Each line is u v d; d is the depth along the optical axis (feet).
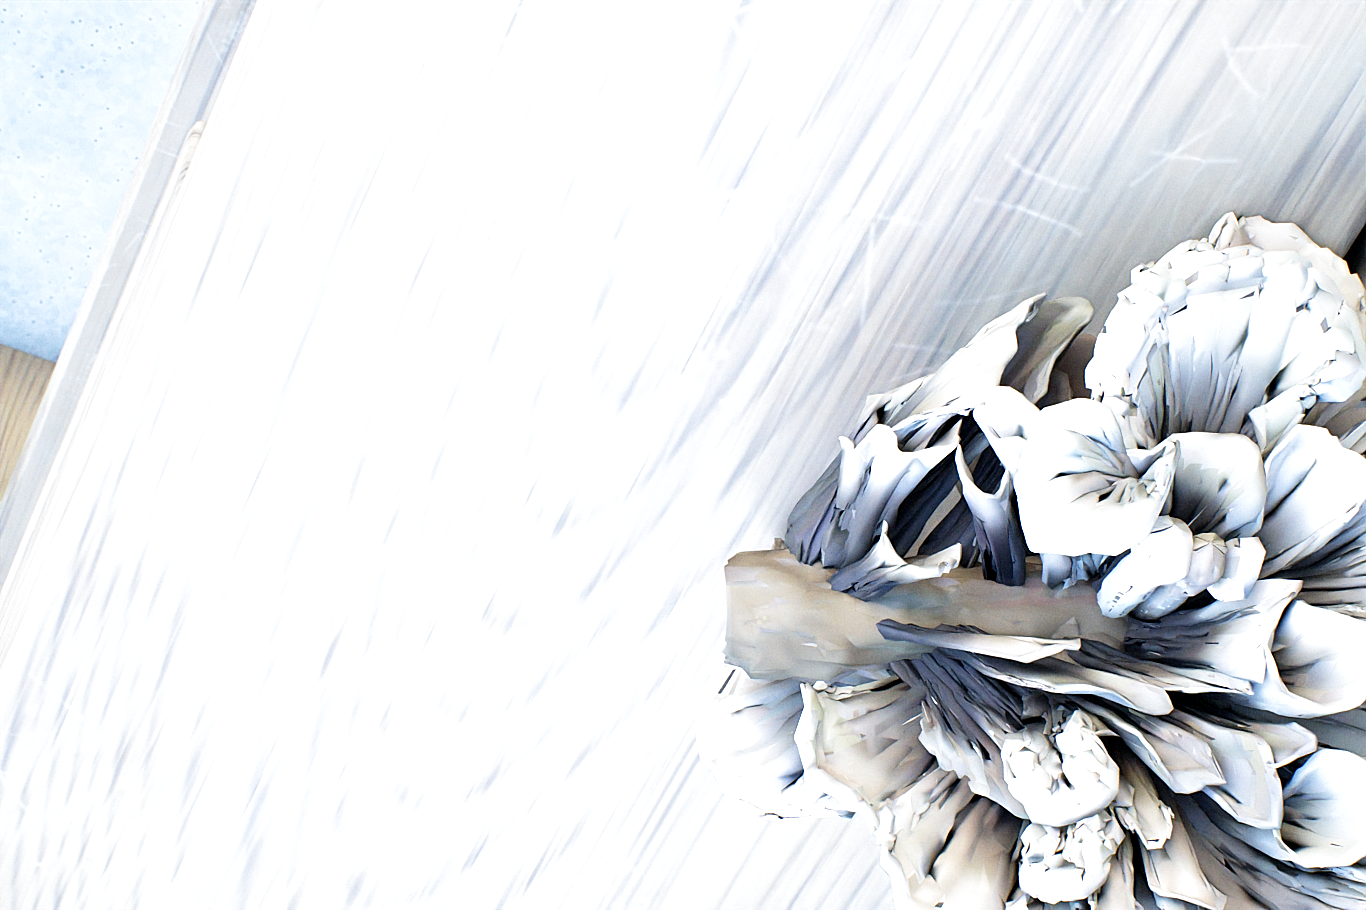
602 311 1.548
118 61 4.422
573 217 1.521
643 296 1.544
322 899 1.742
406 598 1.637
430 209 1.518
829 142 1.501
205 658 1.656
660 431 1.585
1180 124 1.498
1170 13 1.468
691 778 1.700
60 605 1.637
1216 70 1.483
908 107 1.492
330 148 1.501
